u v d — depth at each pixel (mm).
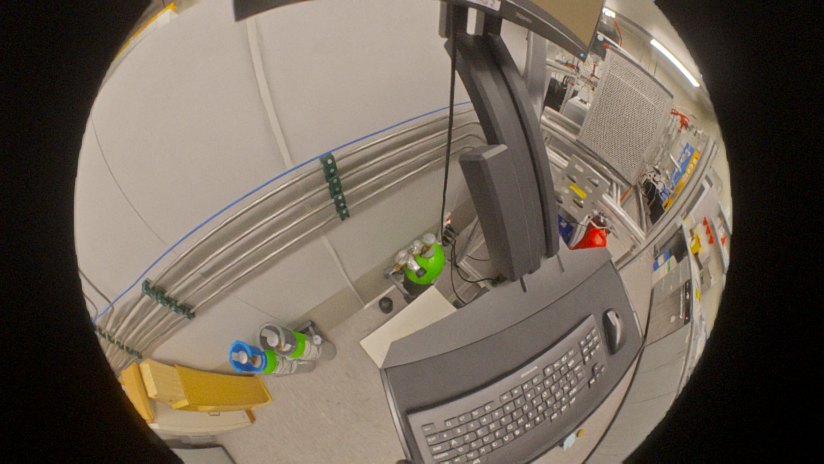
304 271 673
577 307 295
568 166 513
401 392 231
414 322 827
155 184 179
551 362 221
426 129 644
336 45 298
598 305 287
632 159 413
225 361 602
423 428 175
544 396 183
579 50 187
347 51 322
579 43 174
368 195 628
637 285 1253
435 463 133
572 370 199
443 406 200
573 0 93
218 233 356
